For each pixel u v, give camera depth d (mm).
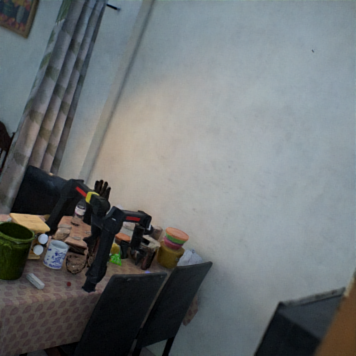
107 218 2609
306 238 3012
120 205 3737
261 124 3249
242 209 3283
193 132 3562
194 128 3559
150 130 3798
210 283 3382
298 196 3062
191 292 3265
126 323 2804
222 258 3342
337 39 2995
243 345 3202
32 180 3756
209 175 3454
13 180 3861
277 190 3147
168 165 3670
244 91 3343
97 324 2638
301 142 3078
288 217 3090
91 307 2707
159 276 2779
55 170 4098
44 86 3731
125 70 3956
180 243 3348
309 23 3108
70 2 3571
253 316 3177
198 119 3545
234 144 3356
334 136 2960
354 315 572
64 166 4170
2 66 4994
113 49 3939
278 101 3191
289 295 3047
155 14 3859
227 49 3448
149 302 2859
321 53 3047
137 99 3900
